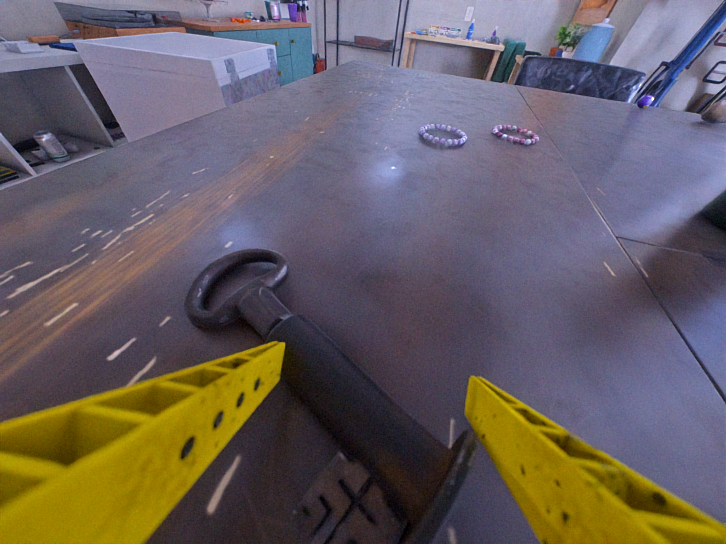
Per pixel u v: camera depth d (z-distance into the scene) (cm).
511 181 26.3
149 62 90.9
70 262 14.2
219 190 20.5
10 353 10.6
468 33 285.0
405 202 21.6
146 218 17.3
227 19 199.0
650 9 151.0
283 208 19.5
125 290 13.2
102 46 89.6
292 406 10.2
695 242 21.2
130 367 10.7
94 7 138.0
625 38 161.2
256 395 7.4
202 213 18.2
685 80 191.5
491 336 13.2
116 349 11.1
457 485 6.0
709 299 16.6
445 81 62.2
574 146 35.9
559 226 21.1
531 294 15.5
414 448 7.2
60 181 19.5
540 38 278.6
